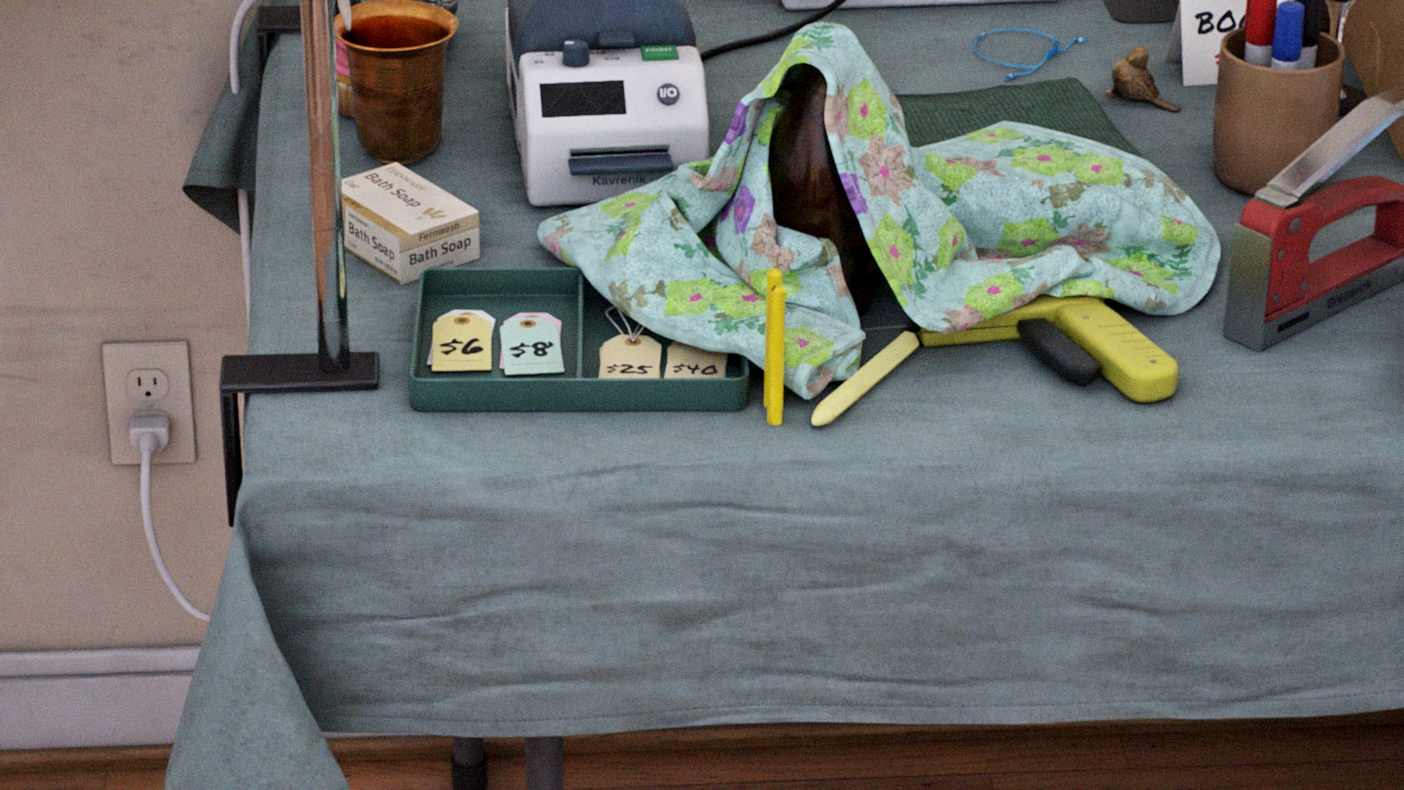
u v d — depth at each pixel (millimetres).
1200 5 2379
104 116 2634
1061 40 2456
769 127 2021
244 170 2591
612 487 1919
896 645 1983
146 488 2702
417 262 2106
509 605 1948
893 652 1985
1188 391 1997
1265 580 1981
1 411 2756
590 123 2173
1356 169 2269
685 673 1981
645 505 1923
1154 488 1942
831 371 1976
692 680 1984
